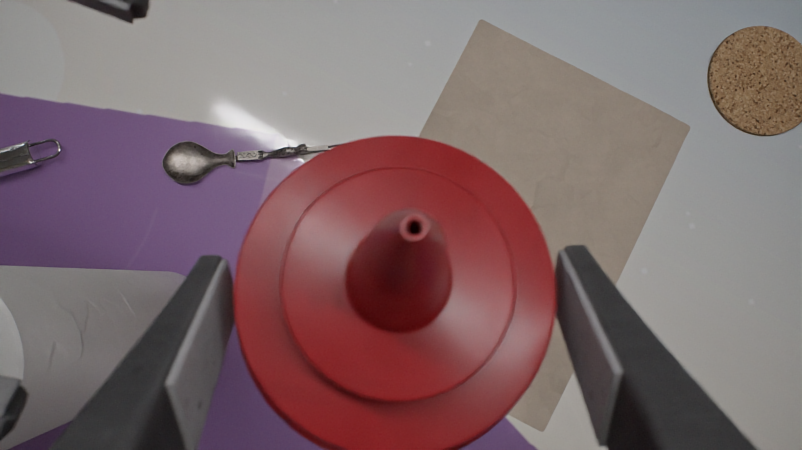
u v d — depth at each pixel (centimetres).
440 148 9.6
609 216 53.4
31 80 53.7
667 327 52.7
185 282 9.6
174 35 54.2
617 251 53.1
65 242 52.6
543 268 9.2
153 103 53.7
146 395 7.5
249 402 51.7
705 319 52.8
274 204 9.3
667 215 53.5
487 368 8.9
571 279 9.6
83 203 52.8
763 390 52.4
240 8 54.5
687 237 53.4
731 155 54.0
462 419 8.7
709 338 52.7
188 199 53.0
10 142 53.2
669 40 54.8
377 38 54.4
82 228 52.7
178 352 8.3
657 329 52.7
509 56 54.4
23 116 53.4
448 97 54.0
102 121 53.5
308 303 8.1
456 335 8.1
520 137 53.8
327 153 9.5
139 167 53.2
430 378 7.9
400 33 54.5
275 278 9.1
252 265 9.1
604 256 53.1
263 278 9.1
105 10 8.5
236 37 54.3
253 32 54.3
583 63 54.5
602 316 8.6
